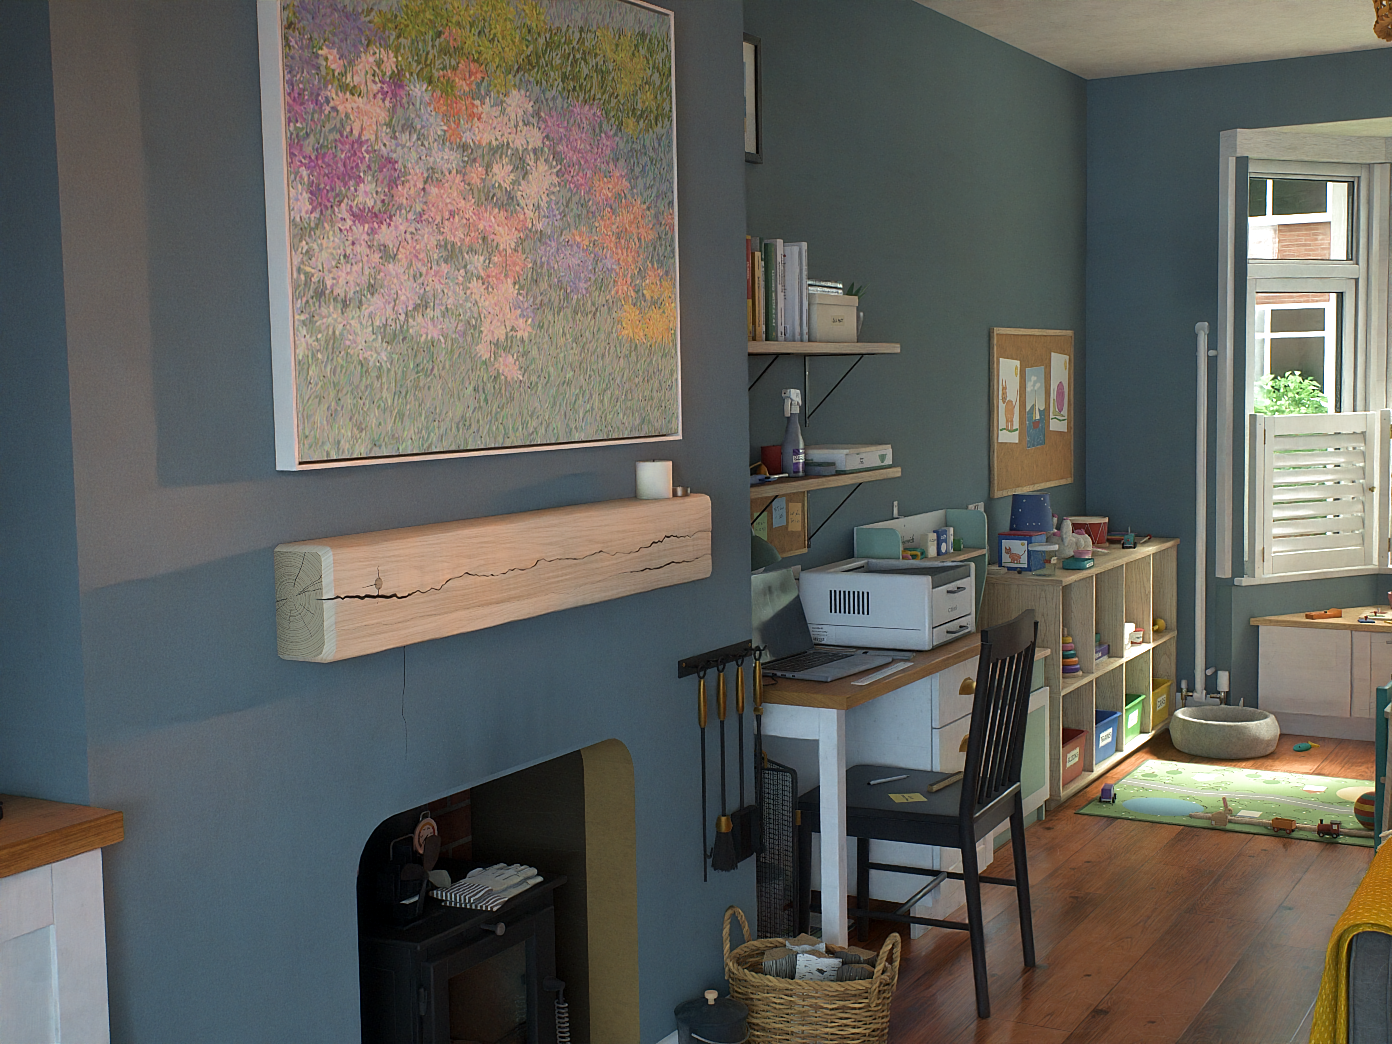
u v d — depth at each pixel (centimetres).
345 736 260.8
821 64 487.9
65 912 211.1
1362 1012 235.9
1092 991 408.2
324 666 256.3
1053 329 671.0
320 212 247.7
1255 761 641.4
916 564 476.0
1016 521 609.0
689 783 351.7
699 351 350.6
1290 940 442.3
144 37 223.9
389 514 268.2
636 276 321.9
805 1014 344.6
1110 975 418.7
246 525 241.7
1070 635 602.2
